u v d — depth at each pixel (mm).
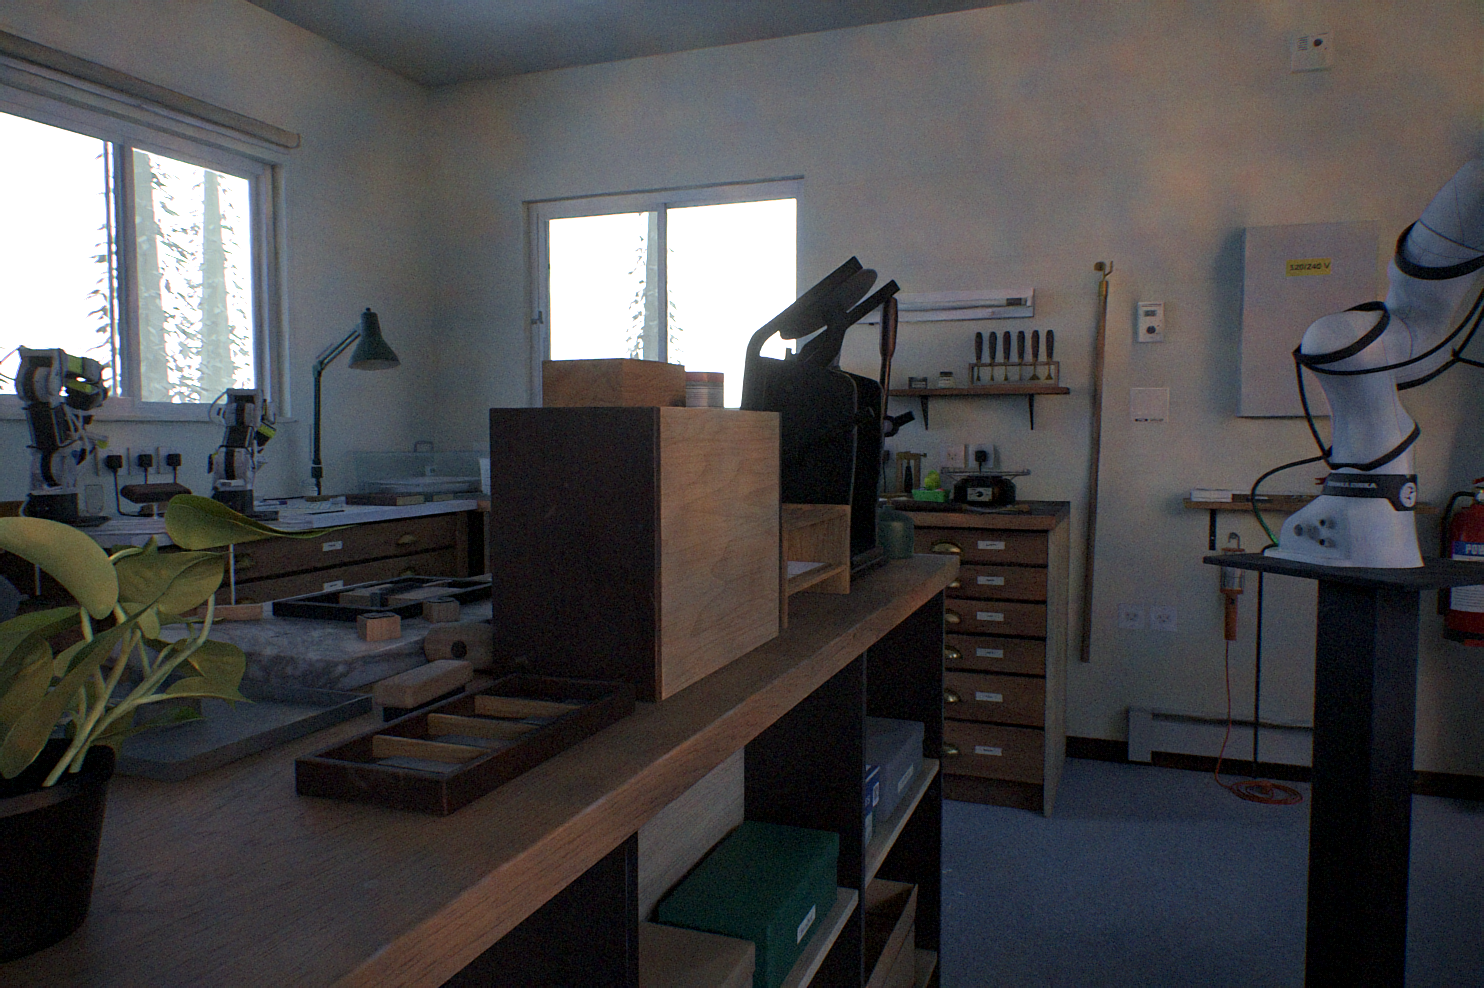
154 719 537
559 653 945
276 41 3597
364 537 3122
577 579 934
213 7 3353
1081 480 3511
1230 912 2421
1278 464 3296
